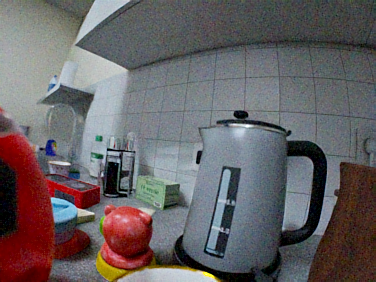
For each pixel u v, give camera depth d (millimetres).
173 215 440
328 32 284
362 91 268
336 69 313
